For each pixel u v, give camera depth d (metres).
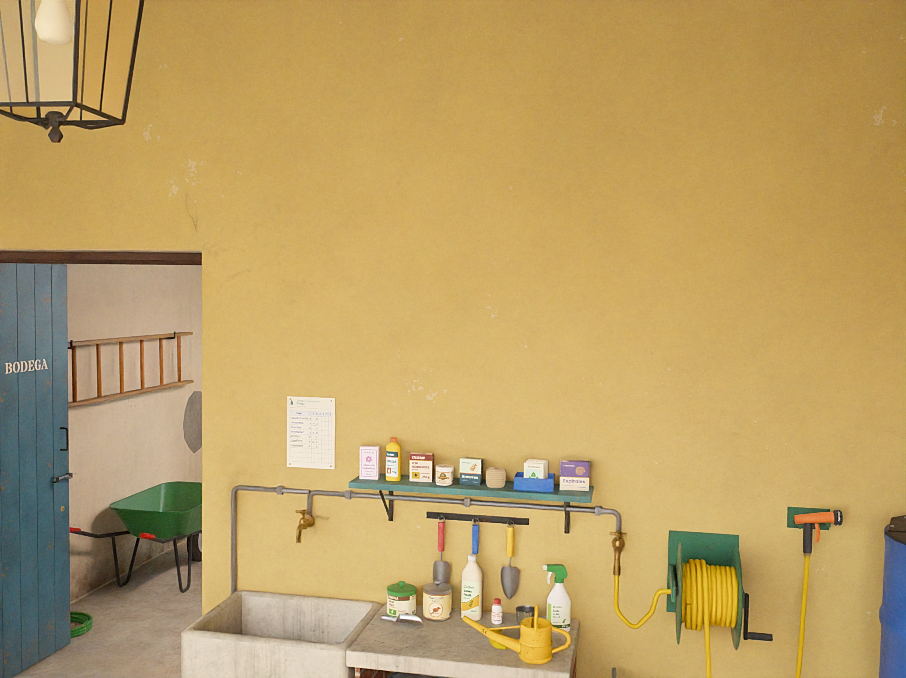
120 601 5.756
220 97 3.702
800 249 3.272
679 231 3.356
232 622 3.663
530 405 3.506
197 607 5.670
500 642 3.122
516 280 3.491
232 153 3.704
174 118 3.749
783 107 3.258
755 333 3.320
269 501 3.753
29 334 4.649
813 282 3.269
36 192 3.900
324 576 3.720
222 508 3.798
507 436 3.531
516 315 3.498
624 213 3.394
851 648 3.309
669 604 3.425
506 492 3.340
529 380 3.502
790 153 3.262
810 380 3.289
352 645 3.209
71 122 1.431
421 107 3.532
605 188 3.403
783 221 3.279
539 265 3.470
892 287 3.216
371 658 3.144
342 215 3.622
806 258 3.270
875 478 3.261
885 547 2.980
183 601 5.774
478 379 3.543
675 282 3.369
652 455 3.420
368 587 3.683
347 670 3.204
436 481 3.444
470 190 3.509
